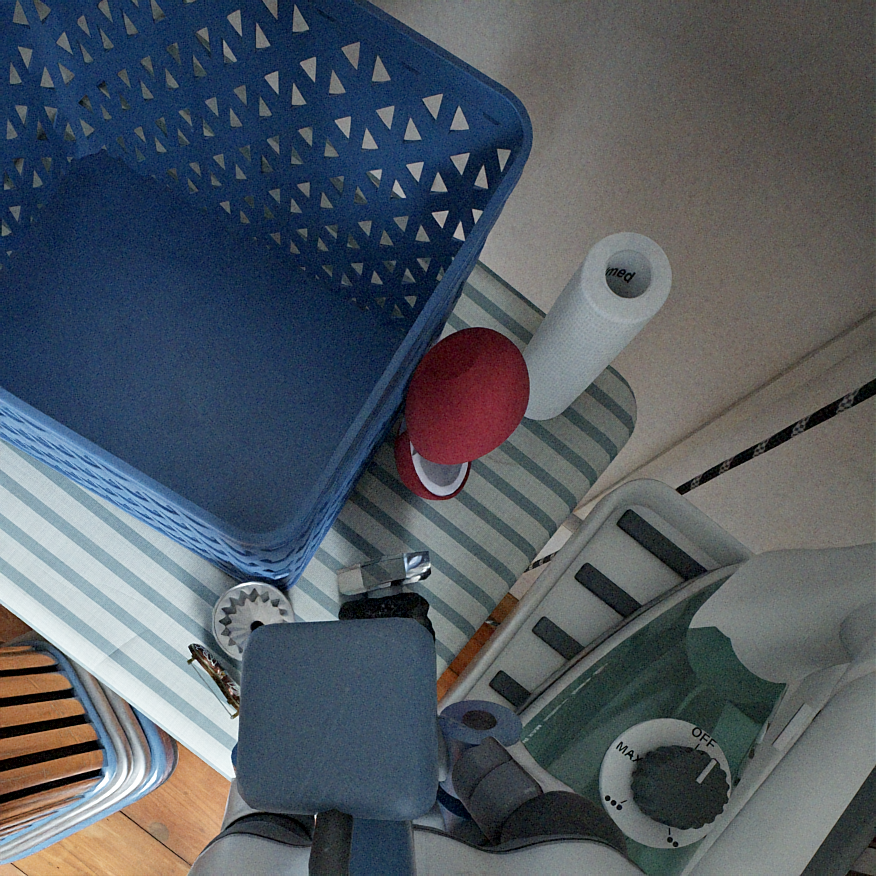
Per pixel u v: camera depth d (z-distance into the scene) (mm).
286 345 264
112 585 268
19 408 153
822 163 274
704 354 393
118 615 268
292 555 196
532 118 340
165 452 262
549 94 324
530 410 267
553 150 347
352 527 272
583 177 349
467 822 131
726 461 277
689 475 493
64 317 261
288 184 224
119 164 262
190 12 184
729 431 431
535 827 92
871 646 158
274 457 263
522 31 308
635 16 274
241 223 258
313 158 208
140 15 194
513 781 102
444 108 169
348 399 265
